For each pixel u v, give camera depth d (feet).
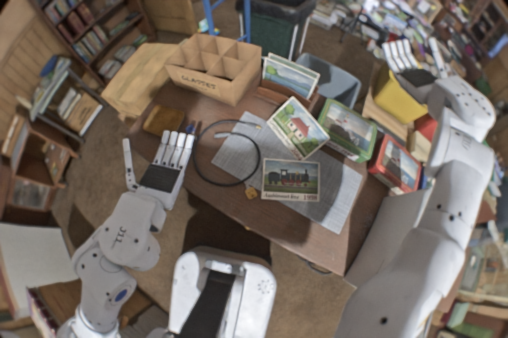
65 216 3.693
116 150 4.226
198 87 1.532
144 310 2.994
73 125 3.917
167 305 3.288
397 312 0.294
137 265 0.690
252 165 1.459
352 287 3.419
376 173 1.379
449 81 0.451
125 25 3.781
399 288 0.356
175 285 2.360
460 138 0.388
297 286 3.471
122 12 3.627
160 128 1.543
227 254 2.725
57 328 0.720
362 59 5.161
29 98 2.093
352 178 1.438
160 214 0.890
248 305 2.309
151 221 0.799
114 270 0.602
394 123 2.450
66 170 4.075
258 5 2.199
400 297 0.327
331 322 3.198
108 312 0.522
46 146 3.576
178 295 2.318
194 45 1.559
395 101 2.174
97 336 0.446
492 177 1.585
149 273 3.475
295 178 1.418
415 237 0.434
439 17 3.215
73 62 3.213
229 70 1.504
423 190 0.910
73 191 3.907
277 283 3.495
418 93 0.692
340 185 1.423
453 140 0.409
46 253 2.414
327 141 1.440
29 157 2.678
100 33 3.116
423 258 0.362
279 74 1.406
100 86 4.912
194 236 3.732
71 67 3.251
